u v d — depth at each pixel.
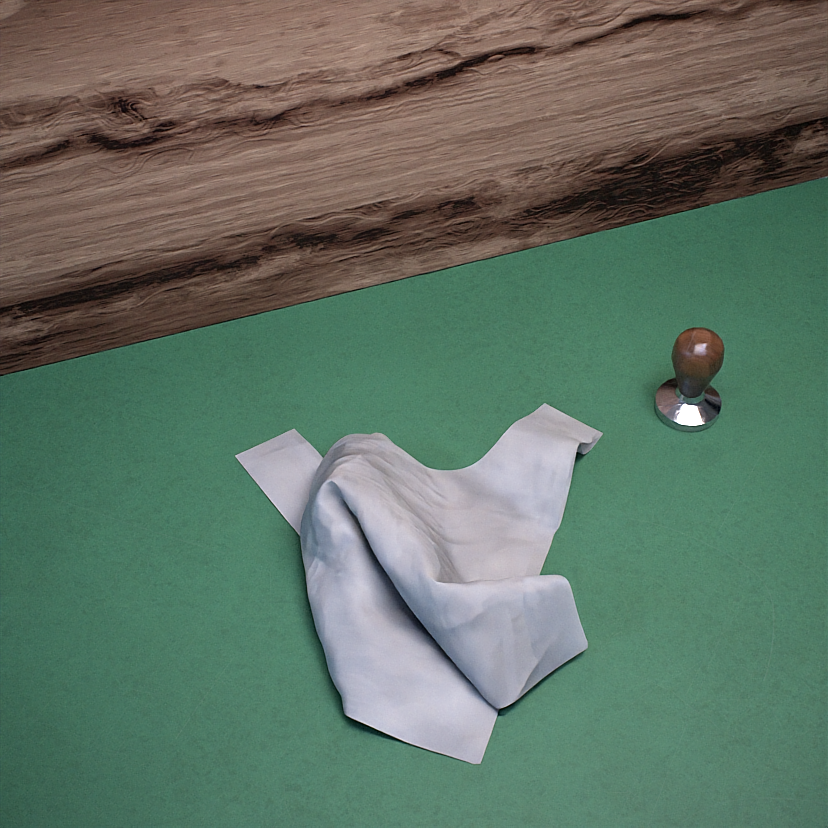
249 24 1.375
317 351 1.576
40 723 1.321
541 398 1.547
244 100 1.427
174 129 1.423
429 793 1.291
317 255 1.580
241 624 1.384
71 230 1.460
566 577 1.421
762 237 1.688
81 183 1.429
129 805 1.279
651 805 1.290
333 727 1.325
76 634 1.374
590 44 1.515
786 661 1.374
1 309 1.495
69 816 1.272
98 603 1.393
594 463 1.500
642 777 1.305
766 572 1.430
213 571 1.416
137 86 1.380
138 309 1.550
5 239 1.442
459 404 1.540
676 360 1.486
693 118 1.624
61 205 1.438
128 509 1.455
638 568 1.429
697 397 1.520
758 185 1.722
